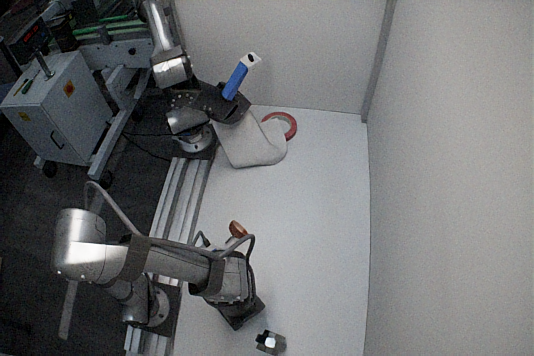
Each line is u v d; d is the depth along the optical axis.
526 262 0.185
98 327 1.396
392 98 0.695
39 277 1.530
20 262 1.576
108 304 1.466
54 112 1.304
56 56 1.389
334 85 0.939
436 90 0.427
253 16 0.759
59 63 1.341
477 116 0.299
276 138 0.964
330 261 0.787
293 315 0.722
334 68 0.879
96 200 1.798
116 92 1.562
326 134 0.991
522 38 0.187
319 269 0.778
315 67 0.889
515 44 0.202
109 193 1.819
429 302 0.378
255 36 0.819
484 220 0.272
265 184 0.910
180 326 0.714
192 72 0.558
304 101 1.022
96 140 1.728
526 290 0.175
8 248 1.625
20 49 0.995
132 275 0.316
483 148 0.286
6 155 2.071
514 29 0.198
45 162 1.783
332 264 0.783
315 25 0.758
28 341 1.303
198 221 0.860
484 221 0.272
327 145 0.969
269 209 0.870
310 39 0.802
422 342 0.364
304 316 0.719
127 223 0.330
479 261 0.269
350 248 0.801
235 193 0.899
